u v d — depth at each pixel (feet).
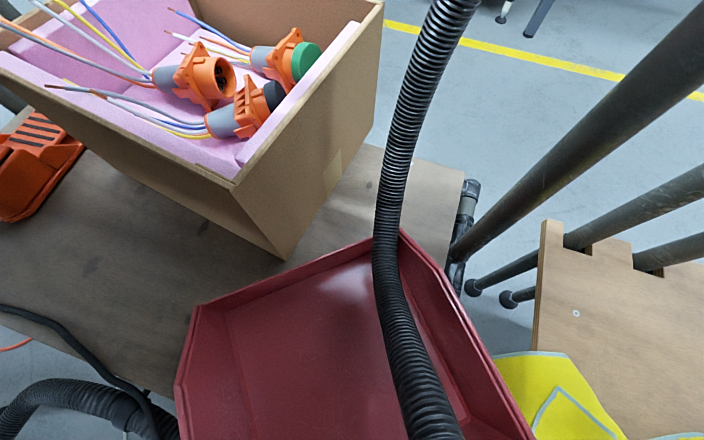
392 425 1.043
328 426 1.039
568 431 1.040
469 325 0.816
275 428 1.034
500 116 3.398
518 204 0.840
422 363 0.625
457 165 3.101
